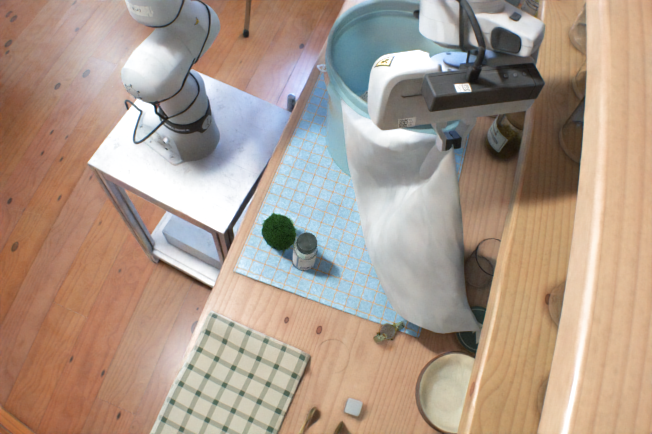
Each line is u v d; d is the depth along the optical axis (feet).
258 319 3.136
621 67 0.996
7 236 6.242
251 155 4.198
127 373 5.726
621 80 0.979
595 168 0.895
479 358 1.733
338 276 3.284
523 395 1.661
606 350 0.735
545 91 2.232
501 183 3.701
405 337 3.172
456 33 1.540
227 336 3.023
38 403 5.449
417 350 3.144
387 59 1.725
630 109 0.947
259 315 3.147
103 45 7.672
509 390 1.665
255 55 7.804
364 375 3.054
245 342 3.011
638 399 0.705
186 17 2.911
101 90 7.307
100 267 6.214
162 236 5.949
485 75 1.554
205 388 2.916
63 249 6.257
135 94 3.057
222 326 3.028
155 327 5.985
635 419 0.692
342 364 3.070
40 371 5.605
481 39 1.393
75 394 5.551
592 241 0.822
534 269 1.859
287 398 2.943
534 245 1.900
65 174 6.690
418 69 1.647
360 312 3.200
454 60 1.738
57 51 7.563
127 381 5.688
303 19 8.217
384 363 3.094
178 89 3.242
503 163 3.776
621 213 0.840
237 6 8.227
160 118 3.823
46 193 6.548
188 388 2.899
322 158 3.624
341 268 3.308
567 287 0.852
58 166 6.730
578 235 0.879
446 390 2.988
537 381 1.685
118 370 5.728
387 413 2.970
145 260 6.312
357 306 3.214
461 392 2.990
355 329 3.166
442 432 2.710
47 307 5.930
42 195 6.530
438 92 1.514
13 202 6.446
